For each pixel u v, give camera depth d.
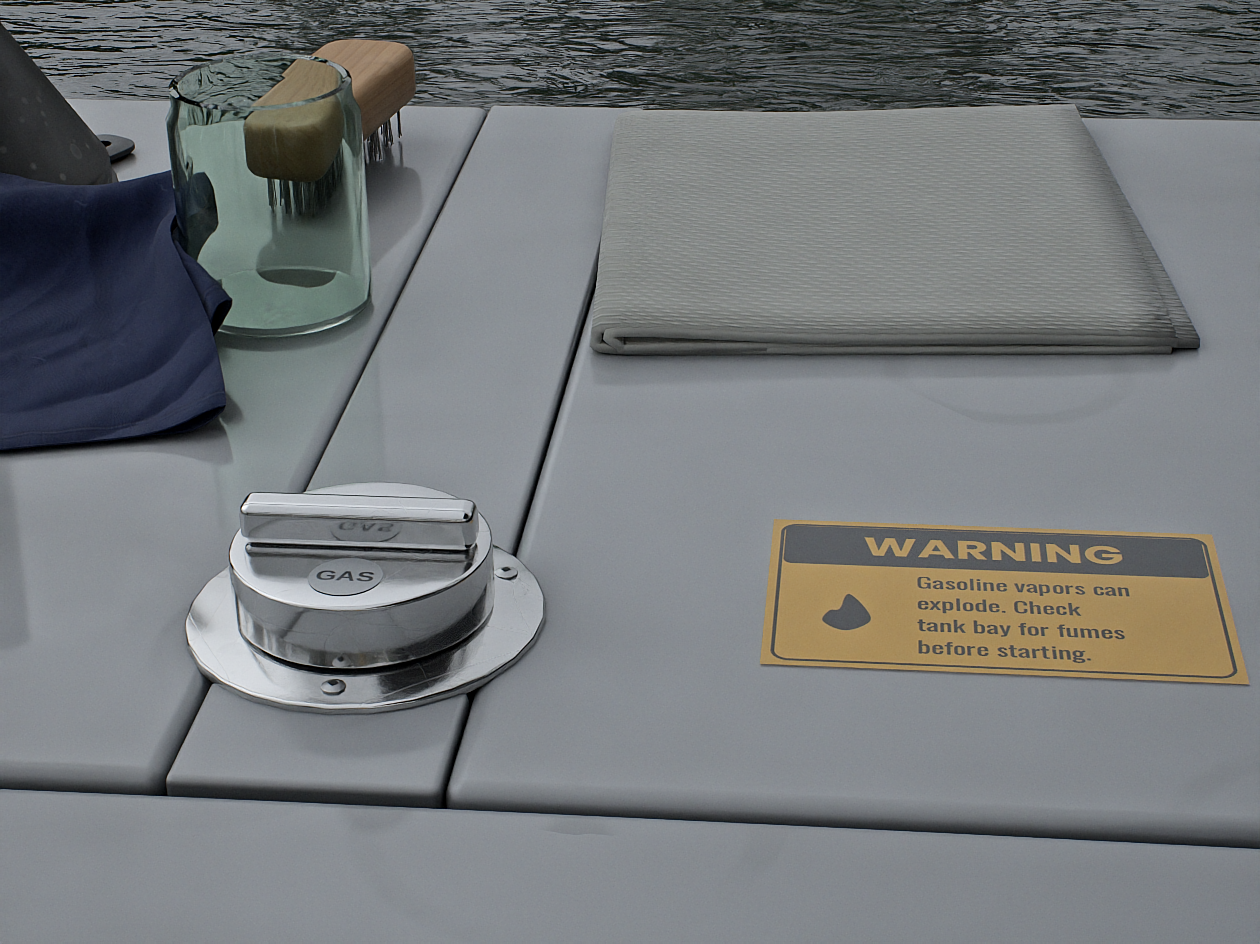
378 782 0.495
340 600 0.523
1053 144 0.824
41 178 0.764
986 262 0.729
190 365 0.663
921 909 0.455
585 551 0.584
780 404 0.658
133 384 0.667
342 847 0.475
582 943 0.447
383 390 0.670
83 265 0.732
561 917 0.454
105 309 0.713
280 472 0.625
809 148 0.827
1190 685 0.525
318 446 0.641
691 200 0.776
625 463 0.627
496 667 0.532
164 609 0.561
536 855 0.472
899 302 0.702
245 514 0.542
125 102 0.907
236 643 0.541
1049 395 0.661
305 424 0.651
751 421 0.648
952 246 0.741
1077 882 0.462
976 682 0.527
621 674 0.532
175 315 0.685
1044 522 0.594
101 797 0.492
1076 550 0.580
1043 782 0.492
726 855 0.471
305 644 0.526
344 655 0.526
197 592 0.568
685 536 0.590
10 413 0.653
